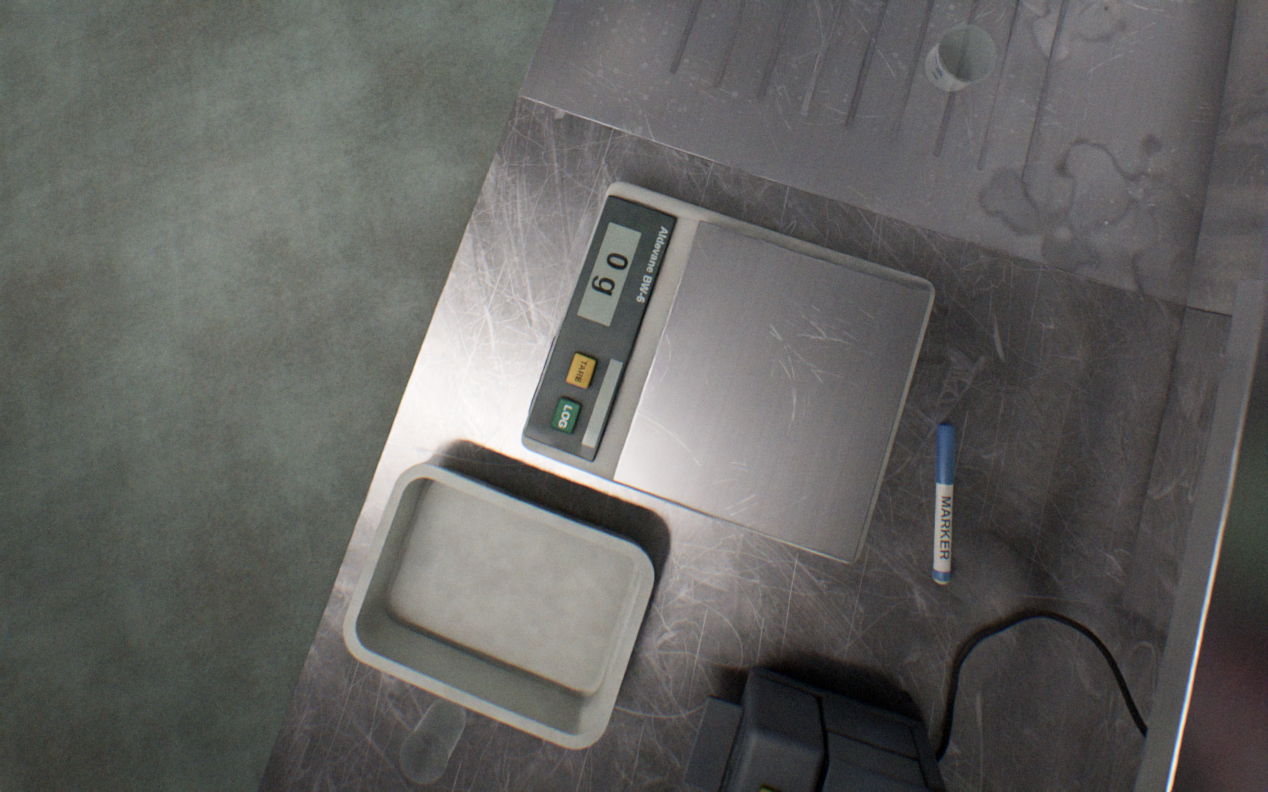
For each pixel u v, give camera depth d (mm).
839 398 621
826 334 635
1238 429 277
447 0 1724
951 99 750
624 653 584
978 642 614
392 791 591
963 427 670
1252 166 662
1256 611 258
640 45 771
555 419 621
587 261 661
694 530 649
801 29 773
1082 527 644
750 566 640
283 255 1572
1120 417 669
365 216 1594
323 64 1686
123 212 1597
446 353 692
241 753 1312
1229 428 282
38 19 1723
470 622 625
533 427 624
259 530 1423
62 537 1415
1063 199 724
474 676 595
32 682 1342
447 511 650
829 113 750
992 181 730
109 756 1308
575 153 742
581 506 655
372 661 582
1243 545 265
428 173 1619
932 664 616
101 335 1526
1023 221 719
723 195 730
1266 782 243
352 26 1710
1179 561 574
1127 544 639
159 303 1544
